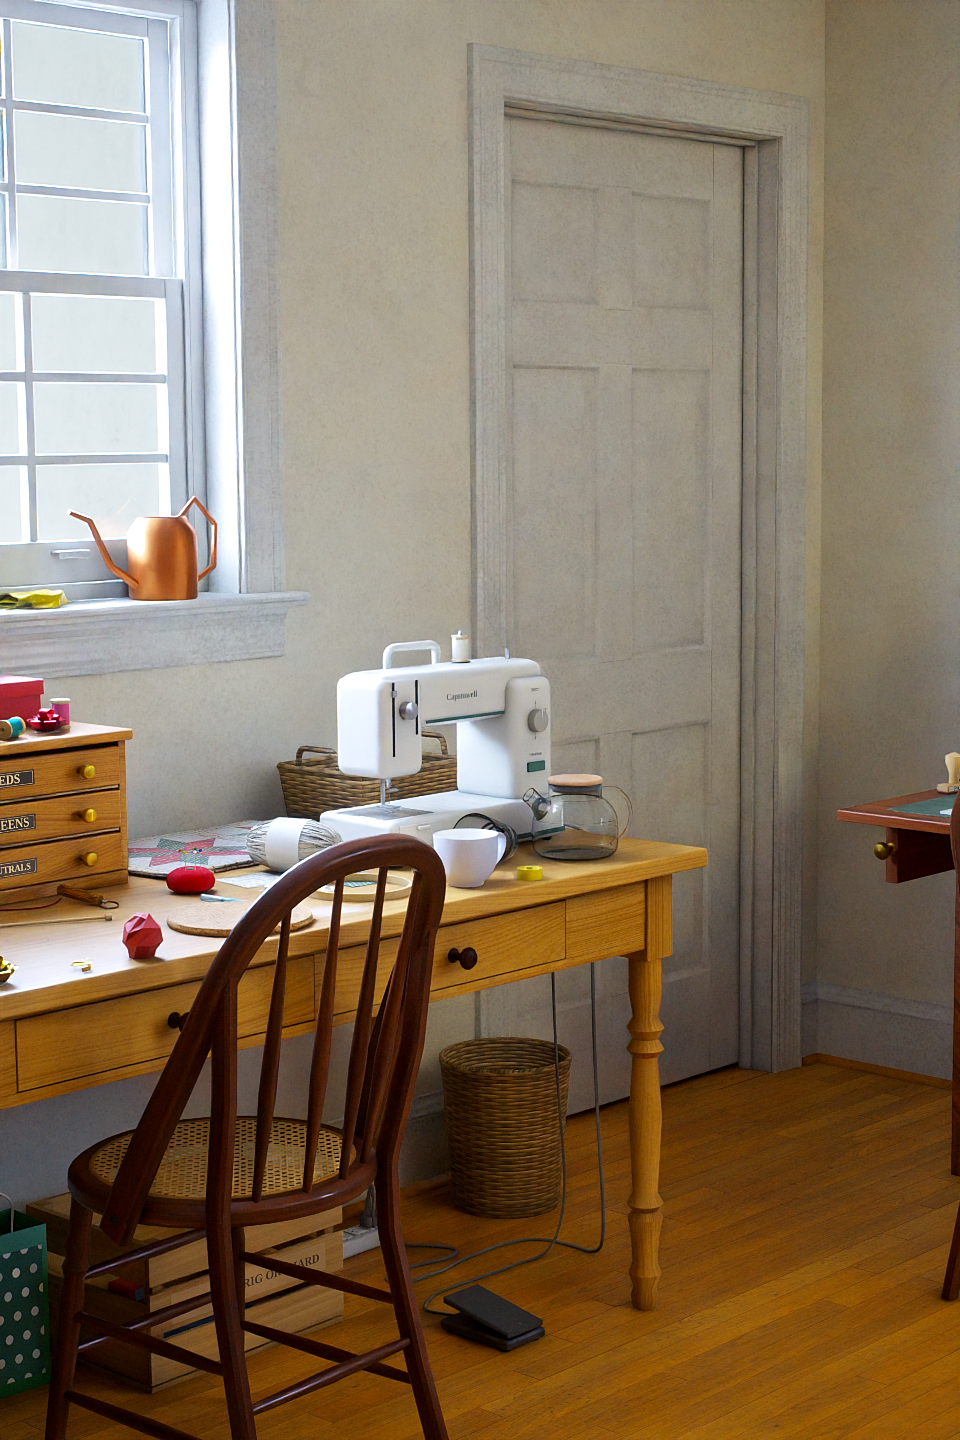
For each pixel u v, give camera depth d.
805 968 5.414
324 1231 3.834
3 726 3.413
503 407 4.537
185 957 3.063
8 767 3.388
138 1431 3.444
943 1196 4.475
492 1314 3.779
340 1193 3.127
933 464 5.109
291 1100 4.291
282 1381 3.624
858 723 5.304
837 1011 5.396
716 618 5.213
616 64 4.709
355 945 3.348
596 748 4.969
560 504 4.821
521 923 3.591
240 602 4.043
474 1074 4.322
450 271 4.419
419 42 4.316
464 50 4.401
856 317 5.208
